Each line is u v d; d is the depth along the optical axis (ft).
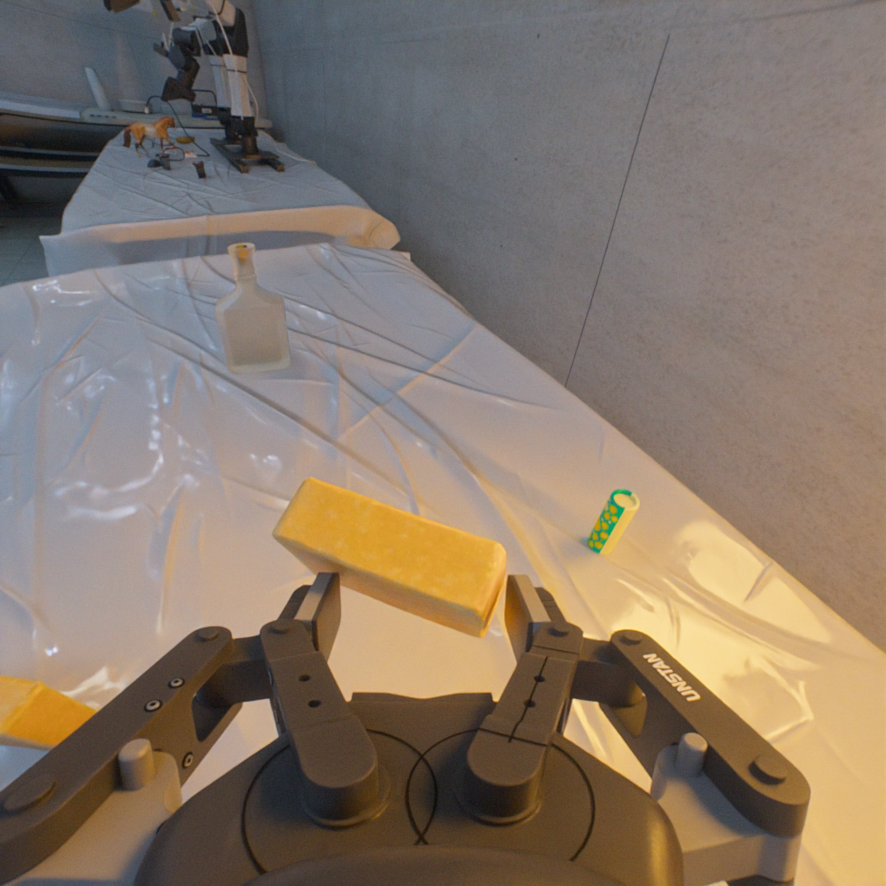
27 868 0.200
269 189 4.493
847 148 1.838
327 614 0.463
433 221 5.478
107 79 10.801
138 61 10.831
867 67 1.738
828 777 0.900
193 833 0.198
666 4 2.323
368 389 1.851
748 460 2.725
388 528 0.478
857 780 0.899
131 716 0.264
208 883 0.179
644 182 2.804
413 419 1.729
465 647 1.089
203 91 11.134
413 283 2.561
